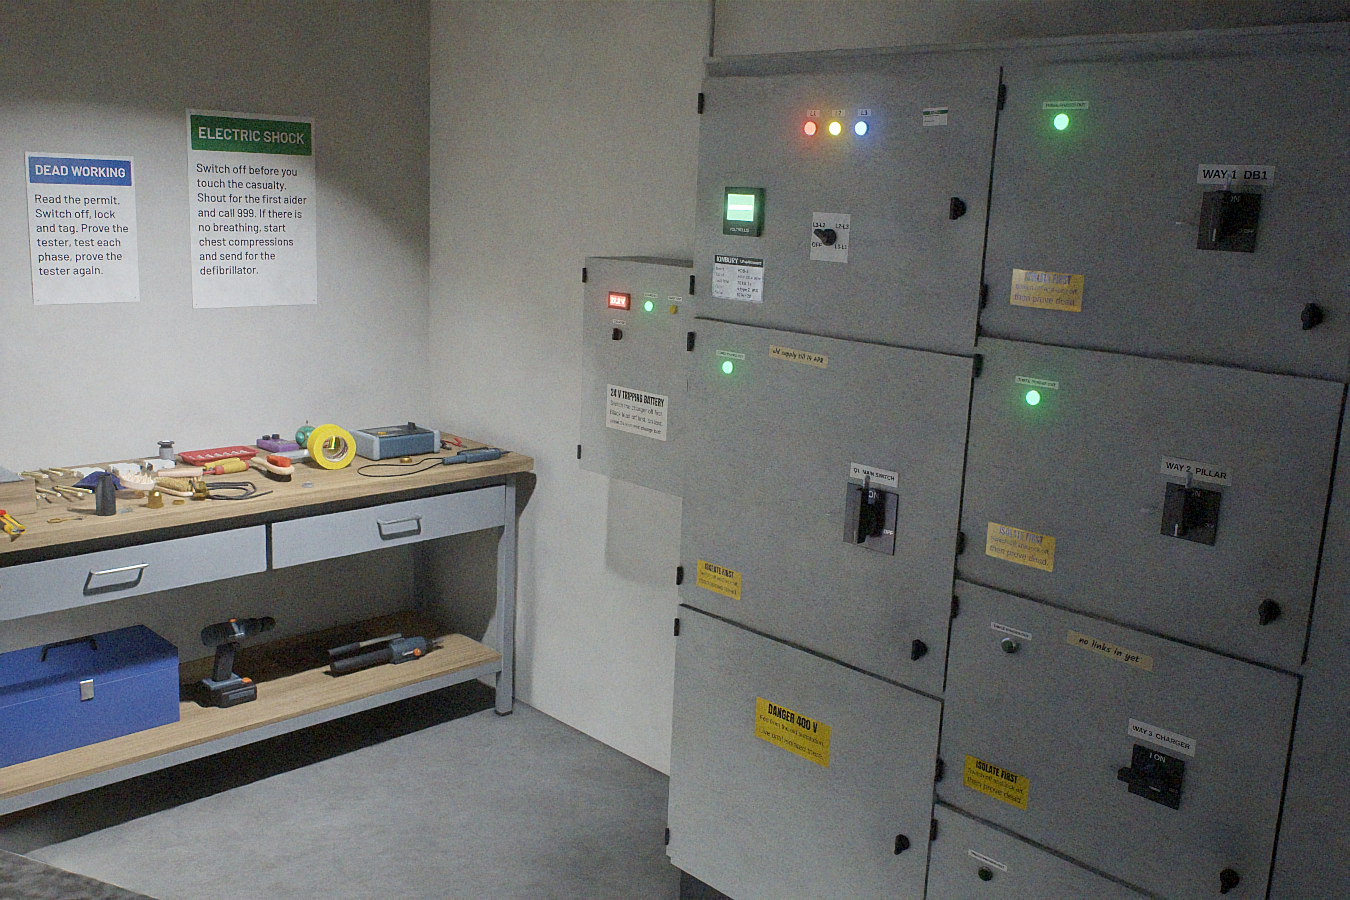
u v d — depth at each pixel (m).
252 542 3.463
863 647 2.460
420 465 3.893
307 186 4.075
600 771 3.859
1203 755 1.994
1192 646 1.991
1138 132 1.955
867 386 2.382
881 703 2.444
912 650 2.347
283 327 4.108
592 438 3.573
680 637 2.832
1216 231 1.843
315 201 4.104
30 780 3.199
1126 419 2.022
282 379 4.138
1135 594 2.045
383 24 4.166
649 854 3.393
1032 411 2.140
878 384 2.363
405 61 4.246
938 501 2.297
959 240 2.204
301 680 3.896
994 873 2.302
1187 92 1.895
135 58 3.641
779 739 2.649
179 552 3.322
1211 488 1.937
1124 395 2.020
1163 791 2.009
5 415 3.566
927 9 2.904
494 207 4.148
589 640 4.051
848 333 2.423
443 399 4.486
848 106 2.340
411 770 3.813
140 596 3.933
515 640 4.340
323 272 4.173
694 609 2.800
